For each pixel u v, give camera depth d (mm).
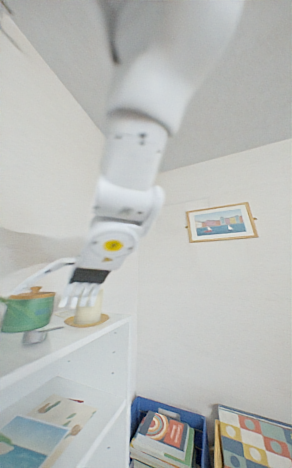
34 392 426
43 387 444
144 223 243
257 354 766
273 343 758
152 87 148
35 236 524
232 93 802
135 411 812
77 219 707
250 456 603
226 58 672
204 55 146
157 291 1062
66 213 656
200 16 124
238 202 1059
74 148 761
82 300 357
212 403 768
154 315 1015
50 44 628
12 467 257
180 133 1027
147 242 1225
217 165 1222
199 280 984
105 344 472
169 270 1080
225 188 1130
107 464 371
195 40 135
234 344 813
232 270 933
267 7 544
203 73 160
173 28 125
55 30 592
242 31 598
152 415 754
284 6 543
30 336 279
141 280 1134
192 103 848
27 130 556
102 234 216
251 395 727
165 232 1194
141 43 140
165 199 1301
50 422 337
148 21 131
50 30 592
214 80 748
